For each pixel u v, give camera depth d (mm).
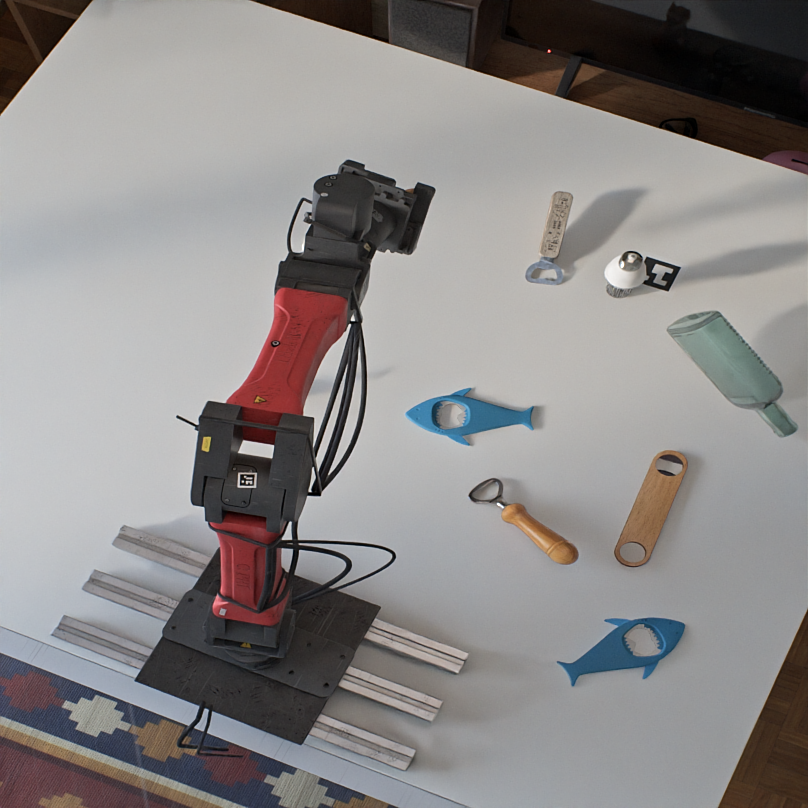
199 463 1116
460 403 1588
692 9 1908
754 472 1566
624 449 1576
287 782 2235
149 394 1598
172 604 1471
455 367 1614
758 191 1710
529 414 1585
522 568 1520
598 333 1633
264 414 1114
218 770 2242
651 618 1491
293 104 1755
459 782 1430
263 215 1692
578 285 1657
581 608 1503
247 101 1757
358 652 1482
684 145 1736
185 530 1534
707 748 1446
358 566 1520
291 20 1806
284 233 1682
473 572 1518
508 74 2198
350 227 1242
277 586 1287
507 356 1620
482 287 1655
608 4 1966
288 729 1415
